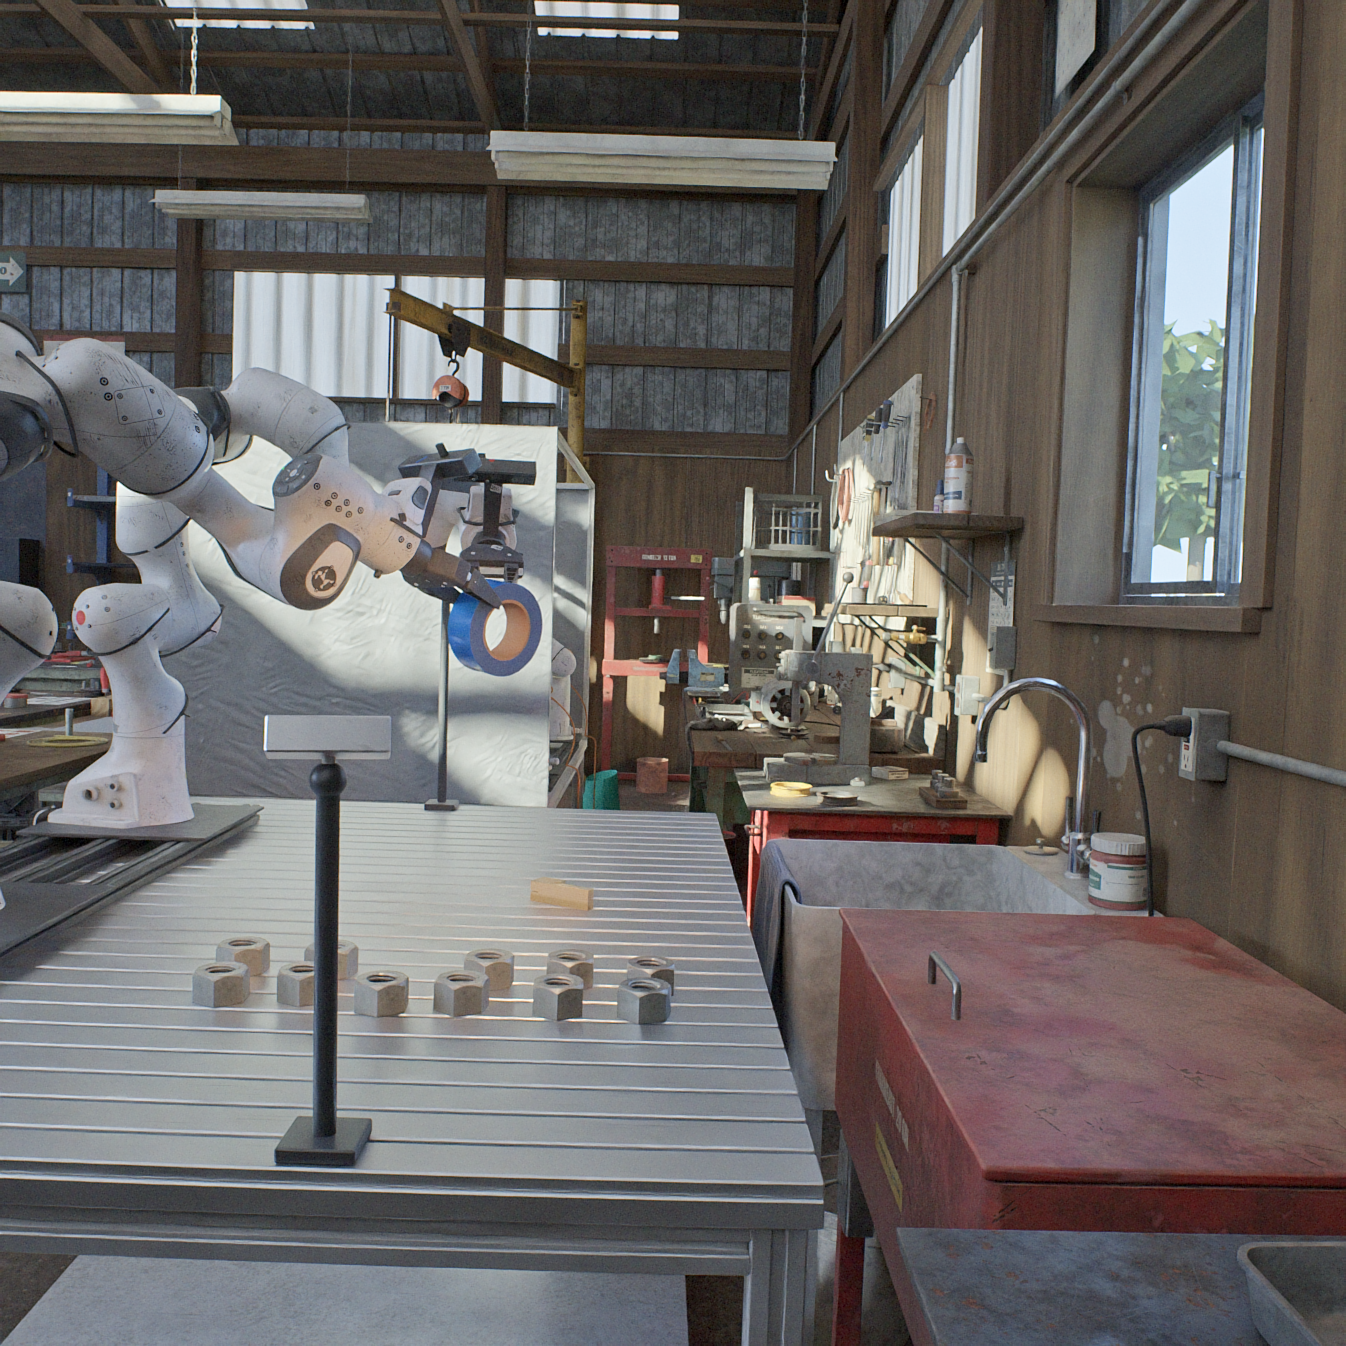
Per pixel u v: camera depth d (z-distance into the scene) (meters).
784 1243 0.917
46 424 1.183
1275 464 1.648
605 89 8.463
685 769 8.993
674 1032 1.206
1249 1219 0.941
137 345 8.949
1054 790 2.573
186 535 1.996
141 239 8.942
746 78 8.268
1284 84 1.628
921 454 4.067
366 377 9.023
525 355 7.780
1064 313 2.590
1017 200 2.833
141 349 8.951
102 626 1.885
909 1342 2.208
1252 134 2.122
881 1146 1.370
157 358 8.993
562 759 3.773
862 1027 1.528
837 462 6.138
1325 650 1.522
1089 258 2.567
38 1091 1.008
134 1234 0.905
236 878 1.778
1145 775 2.087
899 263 5.636
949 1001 1.333
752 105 8.577
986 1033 1.235
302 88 8.526
